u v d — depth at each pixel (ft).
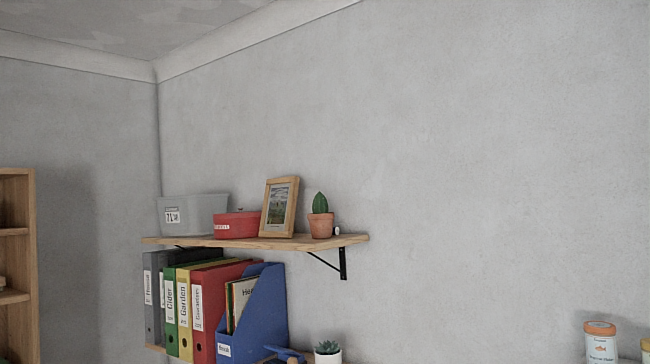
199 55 6.301
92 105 6.345
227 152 5.970
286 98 5.235
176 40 6.019
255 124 5.597
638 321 3.026
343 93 4.680
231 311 4.743
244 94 5.736
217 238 4.899
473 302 3.774
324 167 4.854
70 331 5.911
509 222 3.579
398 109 4.246
